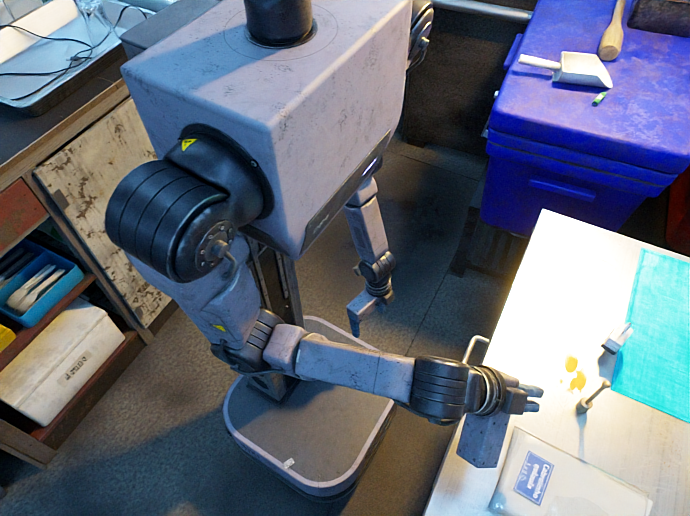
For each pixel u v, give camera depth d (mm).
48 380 1476
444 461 822
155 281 528
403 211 2227
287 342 725
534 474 795
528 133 1230
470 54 1996
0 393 1418
